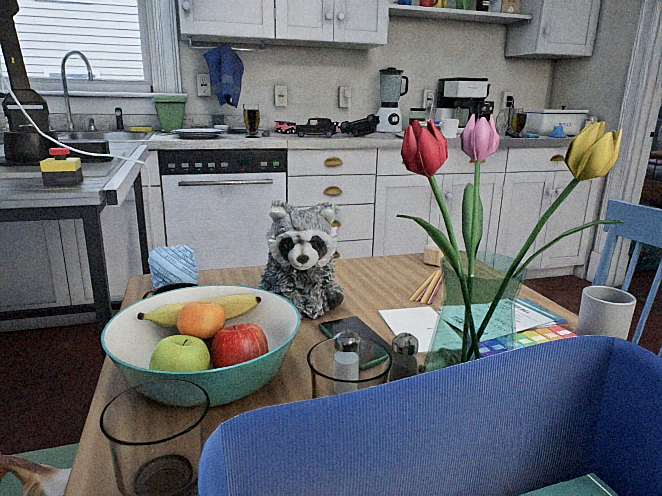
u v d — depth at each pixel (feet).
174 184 7.337
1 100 7.978
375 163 8.176
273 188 7.798
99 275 3.497
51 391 6.058
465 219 1.741
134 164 4.695
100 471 1.588
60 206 3.262
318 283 2.686
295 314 2.144
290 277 2.654
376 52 9.583
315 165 7.884
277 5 7.843
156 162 7.167
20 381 6.252
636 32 8.756
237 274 3.354
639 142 9.006
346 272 3.437
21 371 6.475
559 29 9.458
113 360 1.766
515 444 0.815
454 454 0.756
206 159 7.352
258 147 7.463
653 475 0.736
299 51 9.156
